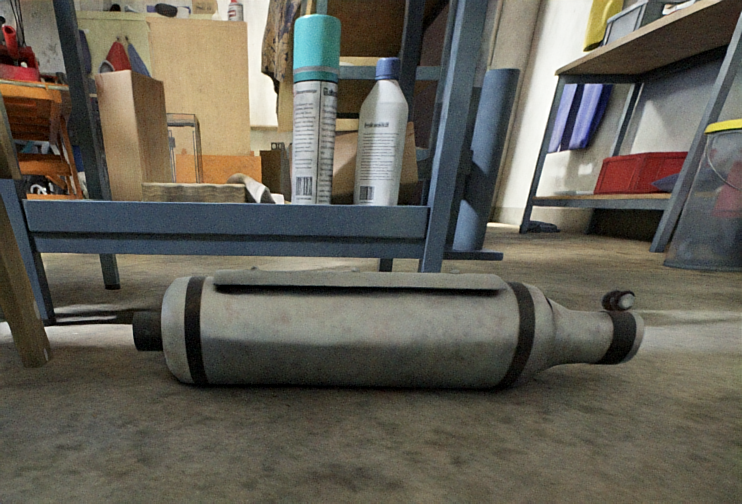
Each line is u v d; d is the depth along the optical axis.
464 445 0.433
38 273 0.757
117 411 0.490
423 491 0.364
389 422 0.475
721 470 0.399
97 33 5.186
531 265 1.665
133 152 0.879
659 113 2.776
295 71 0.677
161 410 0.493
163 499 0.349
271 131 5.974
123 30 5.172
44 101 2.186
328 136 0.706
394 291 0.492
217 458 0.405
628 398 0.543
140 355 0.661
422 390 0.555
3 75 2.075
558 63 3.811
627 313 0.529
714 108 1.857
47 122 2.698
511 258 1.860
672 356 0.694
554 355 0.523
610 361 0.543
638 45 2.347
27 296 0.576
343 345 0.488
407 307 0.483
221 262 1.606
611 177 2.548
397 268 1.535
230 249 0.737
